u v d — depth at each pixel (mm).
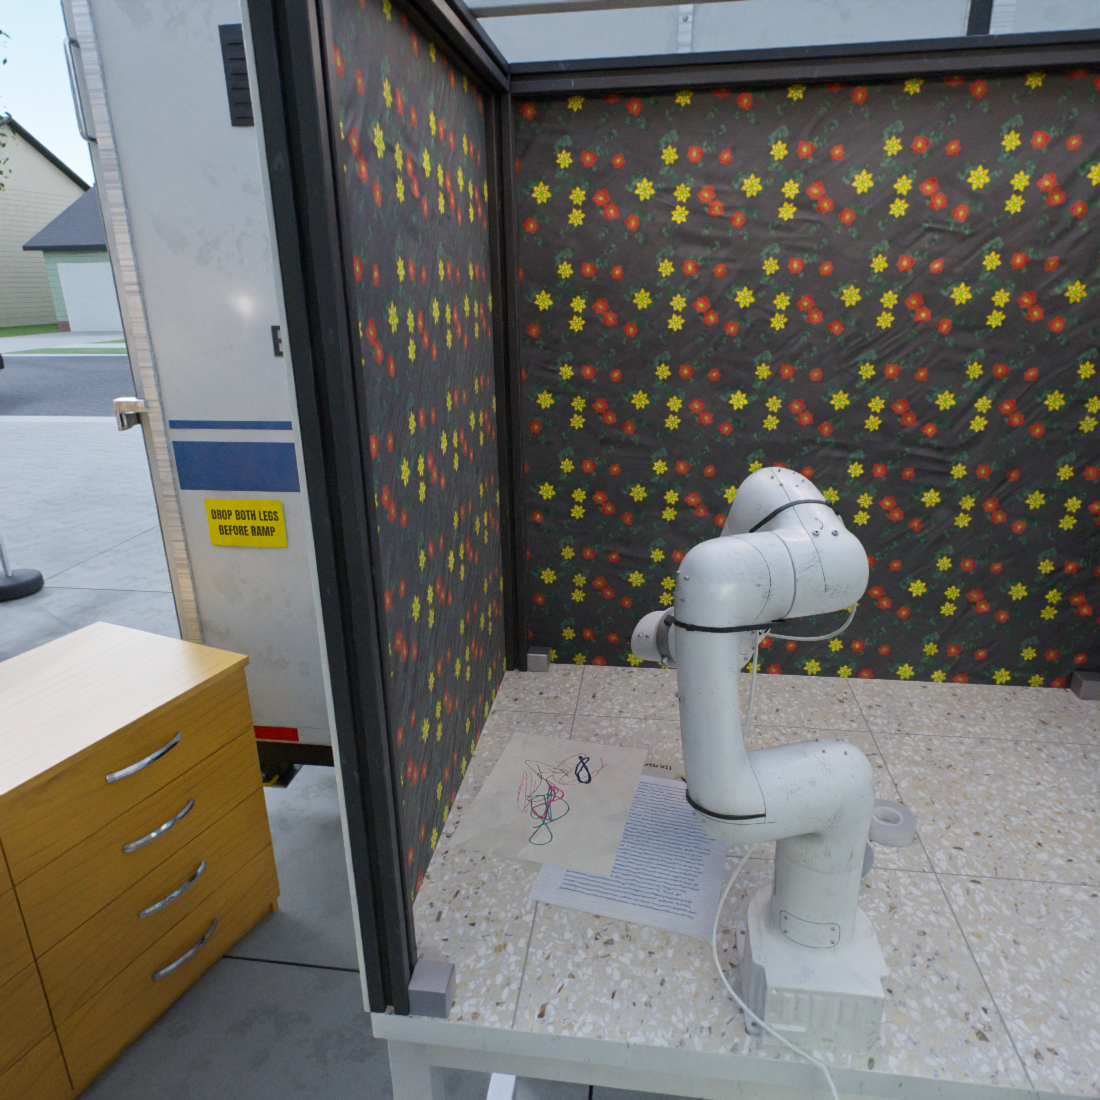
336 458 602
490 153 1186
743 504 762
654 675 1446
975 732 1250
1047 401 1229
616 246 1241
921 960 840
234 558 1967
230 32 1571
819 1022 732
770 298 1235
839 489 1317
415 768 919
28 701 1638
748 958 783
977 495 1290
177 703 1652
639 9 1461
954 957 843
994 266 1178
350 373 591
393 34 777
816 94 1138
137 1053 1689
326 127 537
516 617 1443
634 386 1308
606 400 1322
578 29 1485
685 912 907
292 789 2553
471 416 1144
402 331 828
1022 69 1083
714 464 1332
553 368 1317
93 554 4820
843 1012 723
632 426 1330
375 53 730
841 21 1422
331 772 2637
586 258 1253
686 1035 762
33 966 1448
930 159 1145
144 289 1774
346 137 670
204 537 1960
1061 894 925
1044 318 1192
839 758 710
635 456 1346
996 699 1345
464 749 1160
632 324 1276
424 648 941
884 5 1405
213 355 1801
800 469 1315
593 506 1386
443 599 1020
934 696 1358
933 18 1401
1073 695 1354
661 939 872
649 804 1092
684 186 1200
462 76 1040
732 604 658
